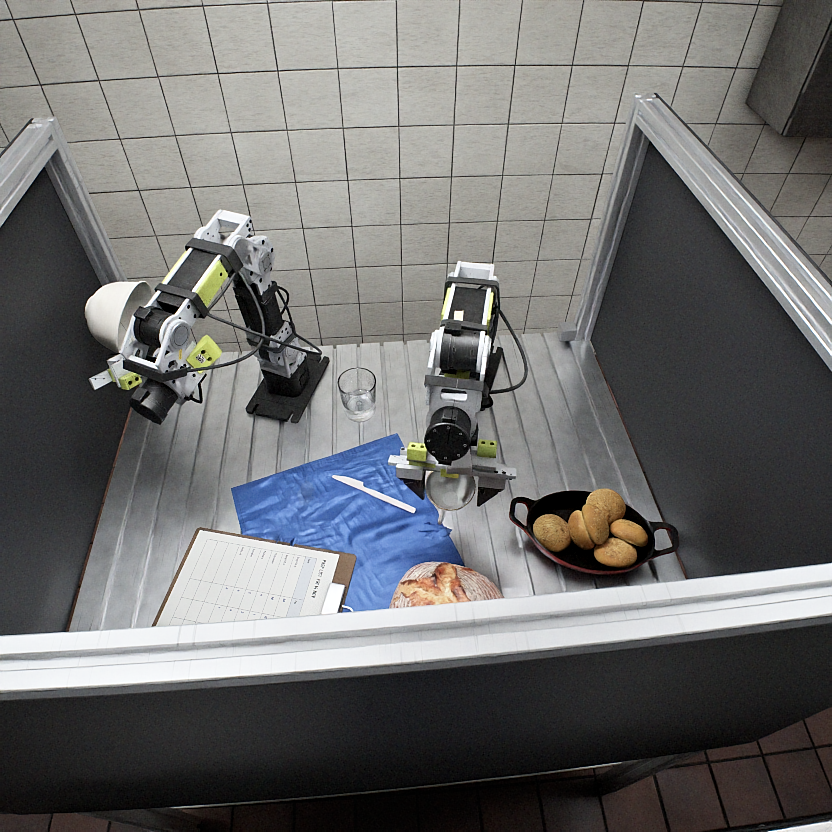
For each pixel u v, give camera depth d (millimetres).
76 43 1342
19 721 399
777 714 678
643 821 1404
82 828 1380
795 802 1422
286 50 1401
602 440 1247
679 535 1063
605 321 1348
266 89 1468
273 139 1570
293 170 1647
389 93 1500
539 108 1557
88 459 1095
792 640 418
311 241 1828
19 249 908
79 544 1038
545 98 1537
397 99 1514
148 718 414
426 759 648
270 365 1269
